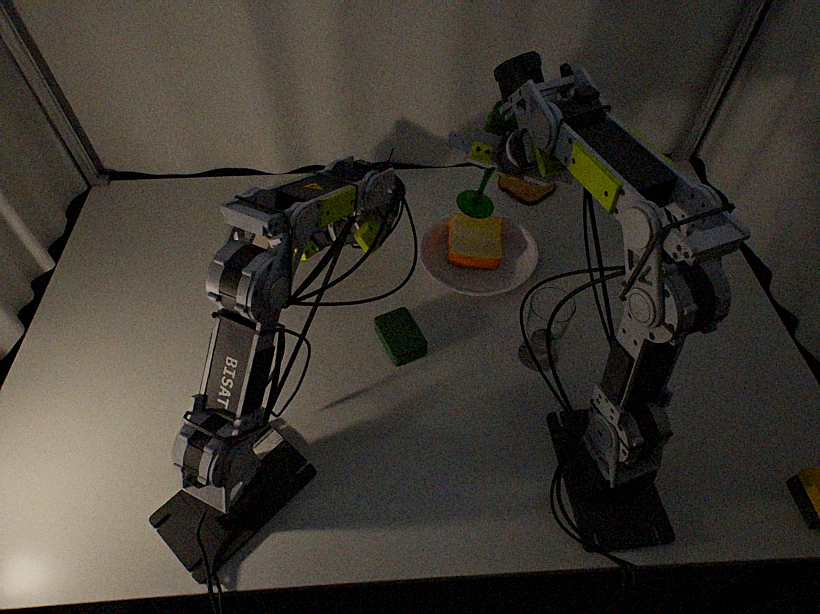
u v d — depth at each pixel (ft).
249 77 3.640
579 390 3.077
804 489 2.636
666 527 2.599
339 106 3.875
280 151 4.089
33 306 5.709
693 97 3.971
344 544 2.594
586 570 2.550
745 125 3.718
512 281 3.473
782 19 3.322
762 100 3.562
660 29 3.627
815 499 2.568
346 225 2.532
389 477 2.785
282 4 3.364
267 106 3.799
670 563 2.538
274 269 2.079
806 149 3.181
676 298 1.765
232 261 2.072
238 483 2.421
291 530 2.635
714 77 3.810
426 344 3.146
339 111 3.905
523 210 3.966
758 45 3.604
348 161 2.801
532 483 2.762
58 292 3.536
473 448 2.875
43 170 3.752
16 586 2.507
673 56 3.798
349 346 3.267
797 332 3.271
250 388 2.246
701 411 2.996
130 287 3.557
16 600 2.473
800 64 3.284
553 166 2.310
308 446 2.889
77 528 2.653
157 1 3.311
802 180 3.257
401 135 4.108
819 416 2.975
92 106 3.836
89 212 3.984
